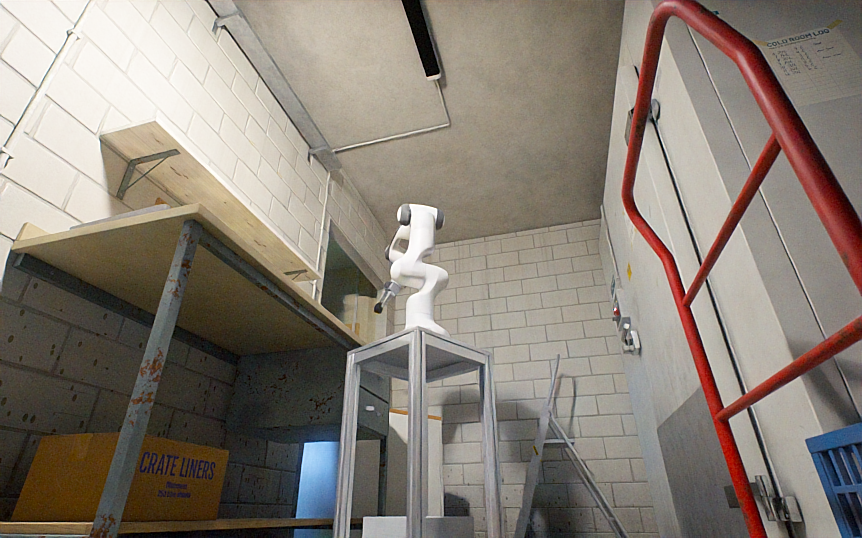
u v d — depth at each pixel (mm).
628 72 1936
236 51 2275
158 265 1246
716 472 1389
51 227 1286
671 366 1746
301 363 1840
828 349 489
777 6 1493
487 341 3790
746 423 1248
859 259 422
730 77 1419
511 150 3252
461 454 3441
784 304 1084
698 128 1386
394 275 1799
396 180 3542
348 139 3154
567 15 2372
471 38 2486
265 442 2093
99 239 1128
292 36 2474
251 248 1205
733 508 1268
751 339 1220
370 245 3785
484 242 4240
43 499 981
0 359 1127
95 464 988
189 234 1029
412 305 1752
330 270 4596
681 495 1849
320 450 2493
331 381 1764
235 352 1914
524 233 4161
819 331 1038
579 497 3095
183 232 1038
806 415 1002
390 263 4245
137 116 1629
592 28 2436
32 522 916
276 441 2090
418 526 1201
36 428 1181
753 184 608
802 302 1075
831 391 981
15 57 1250
